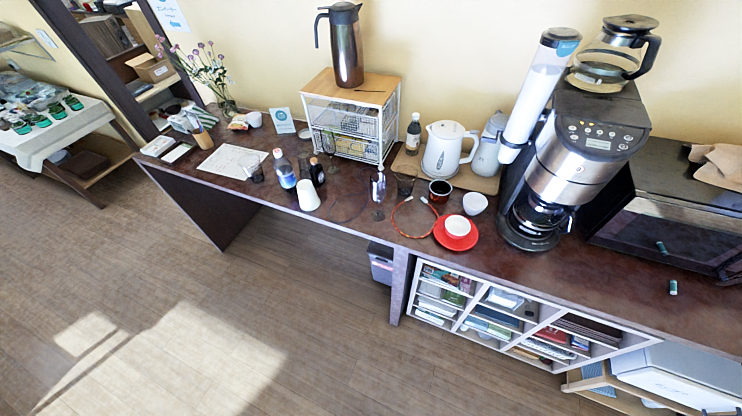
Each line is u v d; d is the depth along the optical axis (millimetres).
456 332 1685
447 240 977
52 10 1834
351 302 1871
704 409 1027
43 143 2091
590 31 816
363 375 1588
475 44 961
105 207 2604
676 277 852
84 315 1922
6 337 1853
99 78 2160
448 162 1105
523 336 1347
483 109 1119
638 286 841
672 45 768
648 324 771
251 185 1236
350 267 2042
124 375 1661
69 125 2196
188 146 1446
